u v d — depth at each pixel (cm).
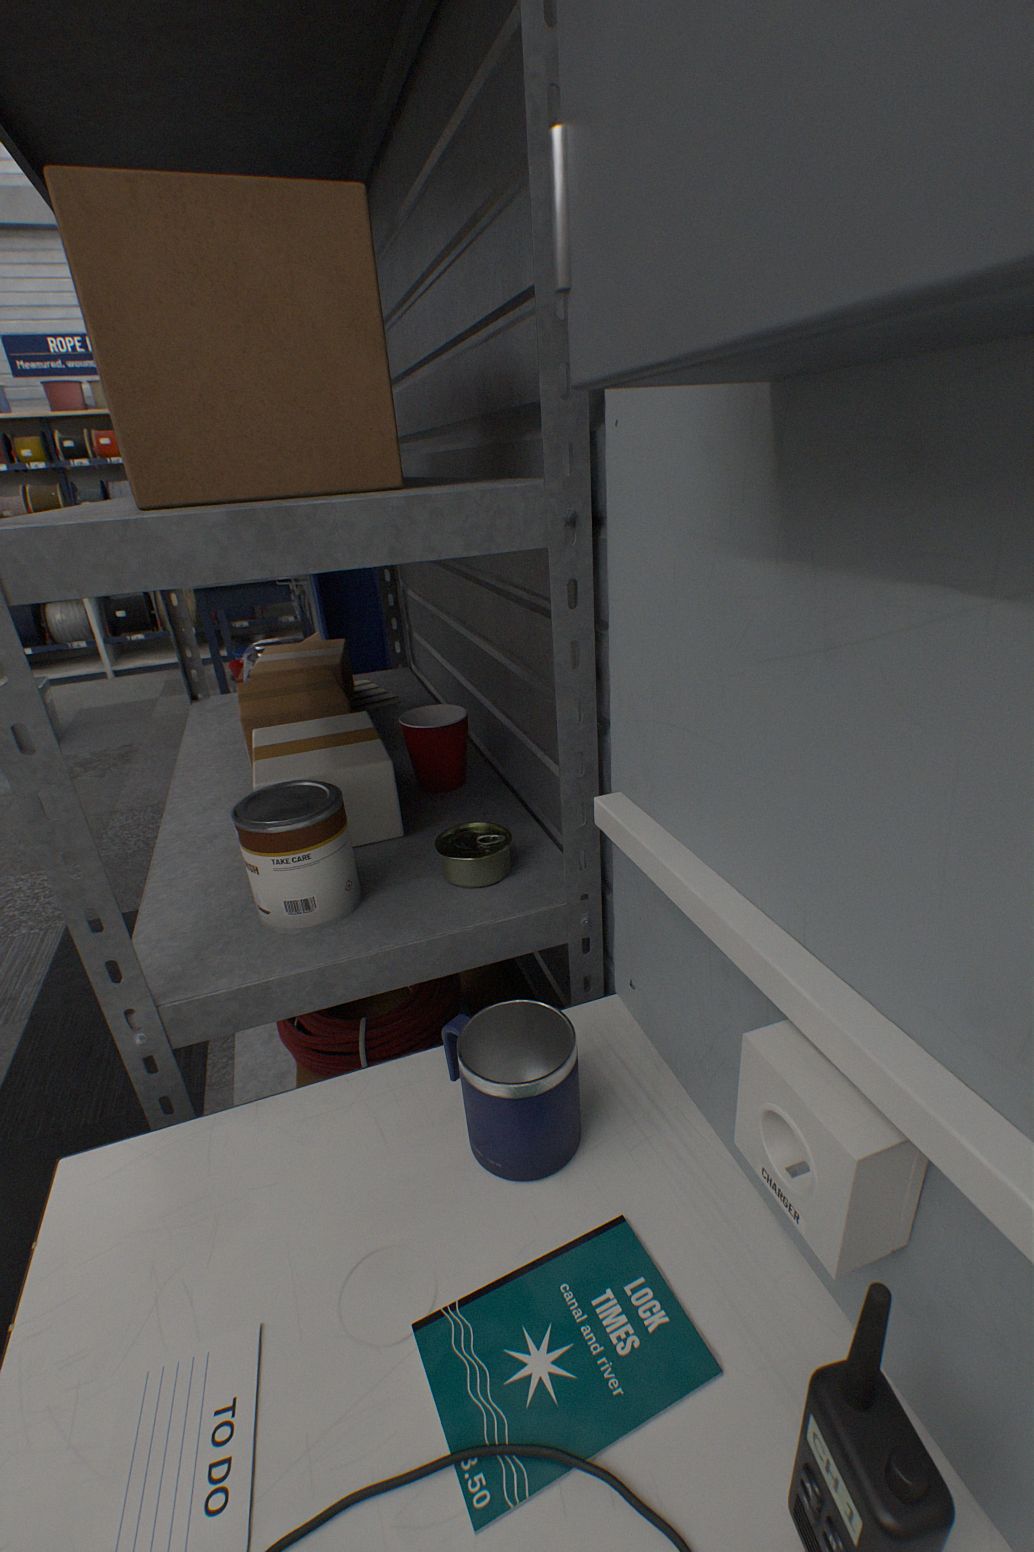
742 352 22.0
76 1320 45.8
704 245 20.4
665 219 21.9
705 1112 55.9
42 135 92.7
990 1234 30.9
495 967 113.7
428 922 69.2
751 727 40.0
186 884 78.6
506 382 70.1
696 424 39.2
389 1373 42.0
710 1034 52.3
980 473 24.5
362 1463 38.3
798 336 18.8
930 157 13.7
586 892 70.7
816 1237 35.7
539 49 44.1
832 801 34.9
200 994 61.7
